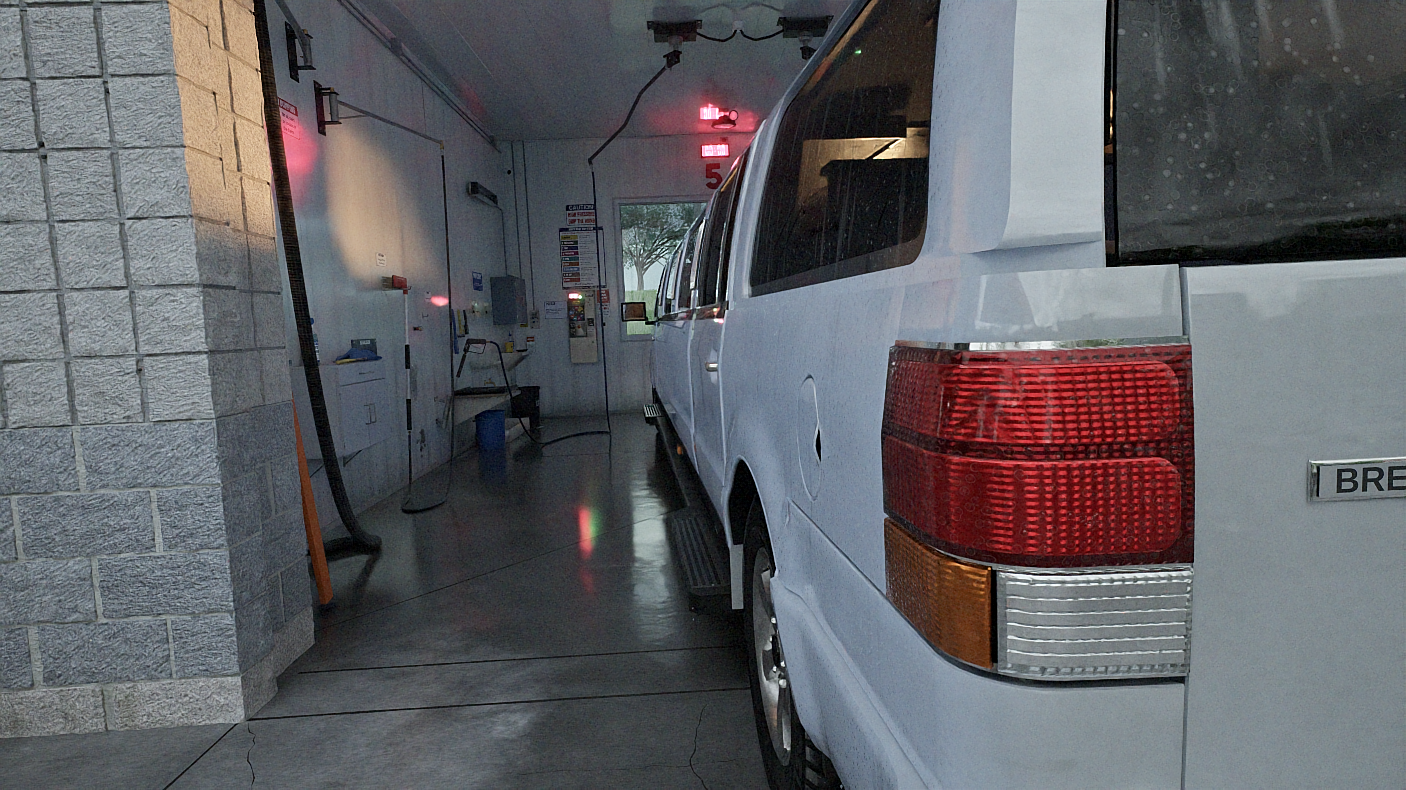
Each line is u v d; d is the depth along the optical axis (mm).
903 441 740
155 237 2265
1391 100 637
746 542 2008
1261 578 635
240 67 2676
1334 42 644
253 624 2475
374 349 5520
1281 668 645
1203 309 621
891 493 779
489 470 6511
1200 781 657
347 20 5374
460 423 7580
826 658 1084
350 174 5291
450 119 7747
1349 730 654
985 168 688
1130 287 622
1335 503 630
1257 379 622
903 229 885
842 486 1007
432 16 5938
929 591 704
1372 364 624
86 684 2386
